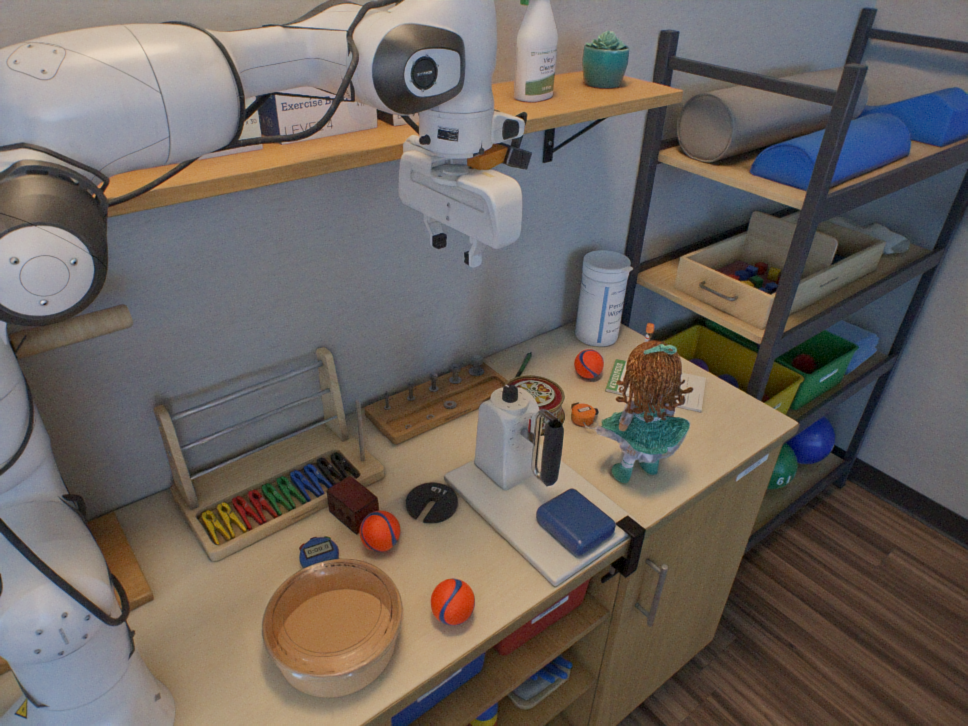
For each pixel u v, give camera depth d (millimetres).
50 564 606
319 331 1269
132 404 1104
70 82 502
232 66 580
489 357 1593
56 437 1051
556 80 1296
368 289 1296
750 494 1481
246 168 832
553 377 1534
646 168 1609
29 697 732
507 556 1112
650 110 1547
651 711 1772
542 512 1131
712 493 1332
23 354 833
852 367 2080
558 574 1066
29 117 494
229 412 1227
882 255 1945
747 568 2166
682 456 1328
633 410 1143
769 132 1565
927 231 2052
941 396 2175
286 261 1160
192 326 1107
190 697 902
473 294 1479
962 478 2206
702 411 1449
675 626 1578
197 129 568
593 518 1120
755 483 1468
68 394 1033
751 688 1833
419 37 677
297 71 734
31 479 664
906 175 1534
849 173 1469
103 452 1111
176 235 1025
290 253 1158
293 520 1149
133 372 1081
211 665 940
